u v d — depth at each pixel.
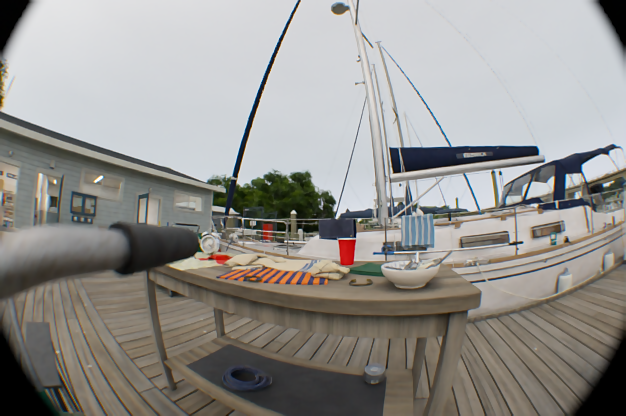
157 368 0.817
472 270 1.774
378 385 0.691
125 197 5.413
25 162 1.661
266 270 0.776
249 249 3.821
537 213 1.998
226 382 0.688
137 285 2.417
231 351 1.000
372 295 0.449
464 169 3.629
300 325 0.502
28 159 1.768
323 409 0.559
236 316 2.073
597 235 0.916
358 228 3.925
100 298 1.478
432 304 0.366
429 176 3.912
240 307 0.577
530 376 0.409
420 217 2.246
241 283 0.565
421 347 0.762
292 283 0.589
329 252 3.311
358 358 1.269
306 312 0.503
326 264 0.653
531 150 2.970
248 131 5.901
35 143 1.969
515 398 0.336
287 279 0.632
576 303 0.681
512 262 1.576
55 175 2.807
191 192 8.453
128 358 0.770
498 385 0.514
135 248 0.085
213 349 0.982
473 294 0.335
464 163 3.648
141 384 0.591
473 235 2.273
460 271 1.840
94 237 0.057
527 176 3.547
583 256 1.023
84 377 0.329
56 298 0.868
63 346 0.407
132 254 0.084
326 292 0.498
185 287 0.684
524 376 0.444
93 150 4.263
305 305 0.467
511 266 1.554
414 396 0.691
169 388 0.665
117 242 0.073
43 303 0.615
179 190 7.815
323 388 0.710
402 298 0.401
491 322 1.276
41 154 2.246
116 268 0.073
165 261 0.120
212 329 1.648
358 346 1.459
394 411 0.490
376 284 0.546
